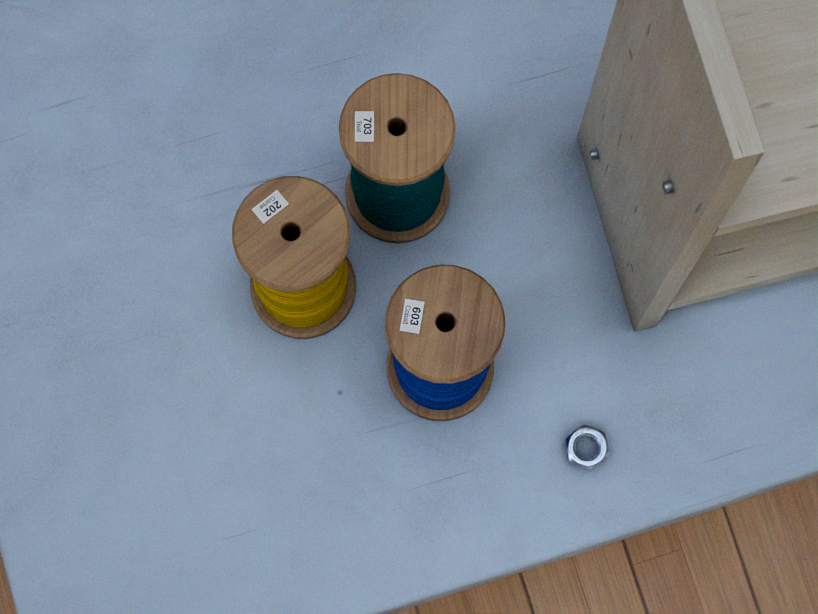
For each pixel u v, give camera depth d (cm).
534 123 130.2
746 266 120.4
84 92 130.6
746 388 125.3
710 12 89.4
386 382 125.2
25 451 123.7
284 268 111.7
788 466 123.9
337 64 131.3
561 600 194.5
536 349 125.9
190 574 121.7
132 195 128.6
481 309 111.1
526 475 123.6
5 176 128.9
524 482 123.5
